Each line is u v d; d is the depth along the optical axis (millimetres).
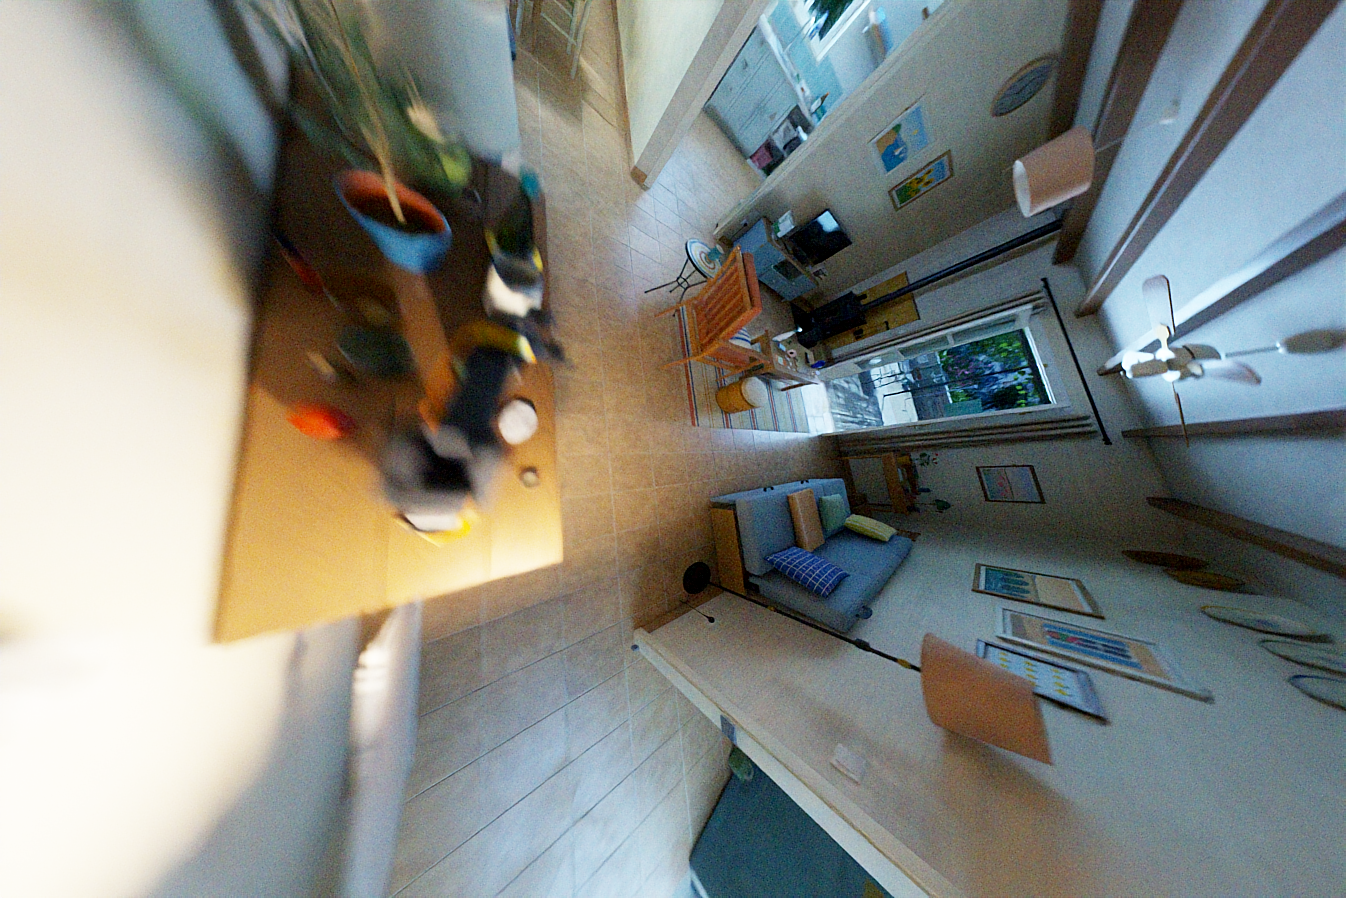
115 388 269
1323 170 897
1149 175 1547
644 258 2280
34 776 221
